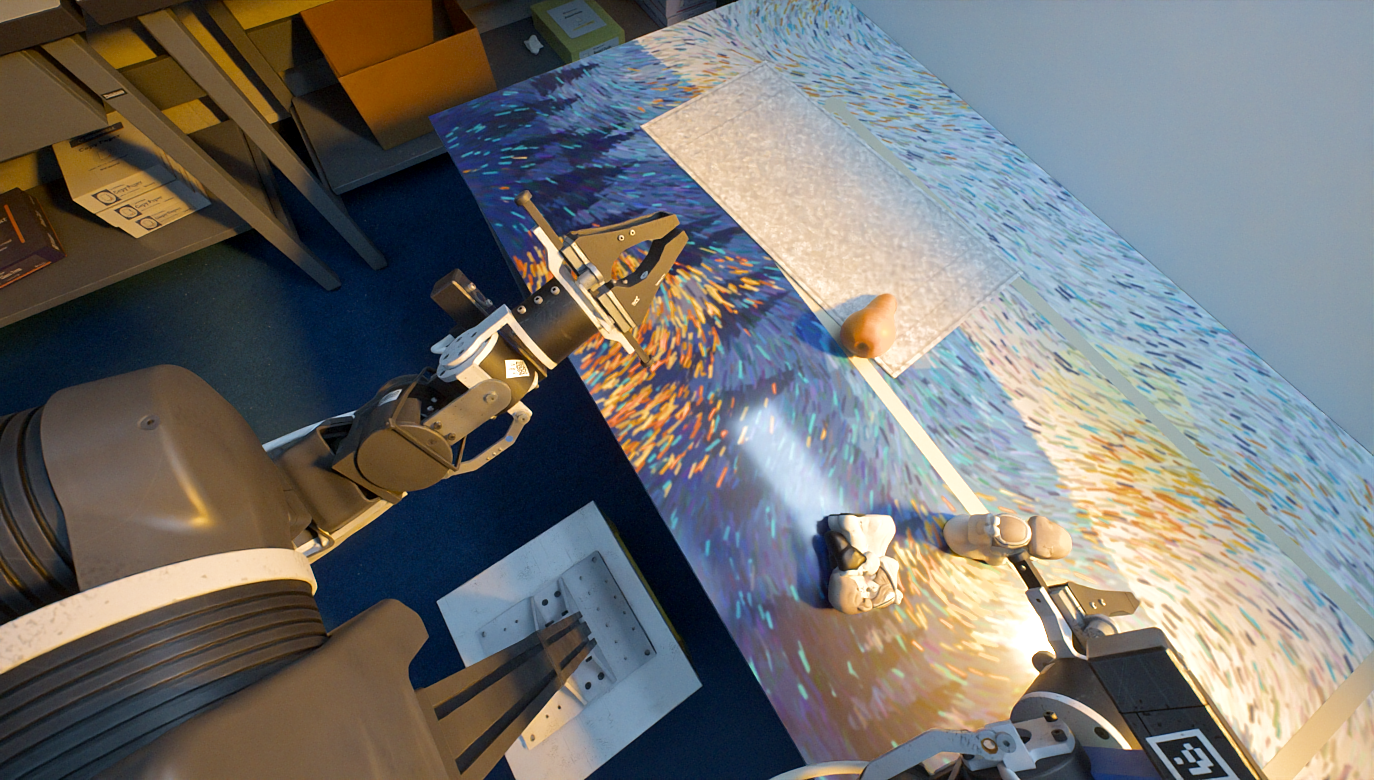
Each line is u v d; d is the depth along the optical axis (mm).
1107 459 610
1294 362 641
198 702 145
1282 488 601
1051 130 755
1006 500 588
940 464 603
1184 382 653
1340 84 506
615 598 816
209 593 163
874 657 522
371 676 194
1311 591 556
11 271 1291
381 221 1693
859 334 603
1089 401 639
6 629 136
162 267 1603
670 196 754
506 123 805
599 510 881
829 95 847
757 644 524
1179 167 647
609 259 368
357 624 208
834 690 509
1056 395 642
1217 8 553
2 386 1437
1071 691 263
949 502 586
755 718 1165
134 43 1386
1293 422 635
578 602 813
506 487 1358
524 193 329
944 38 827
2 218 1332
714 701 1176
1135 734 201
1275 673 524
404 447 346
